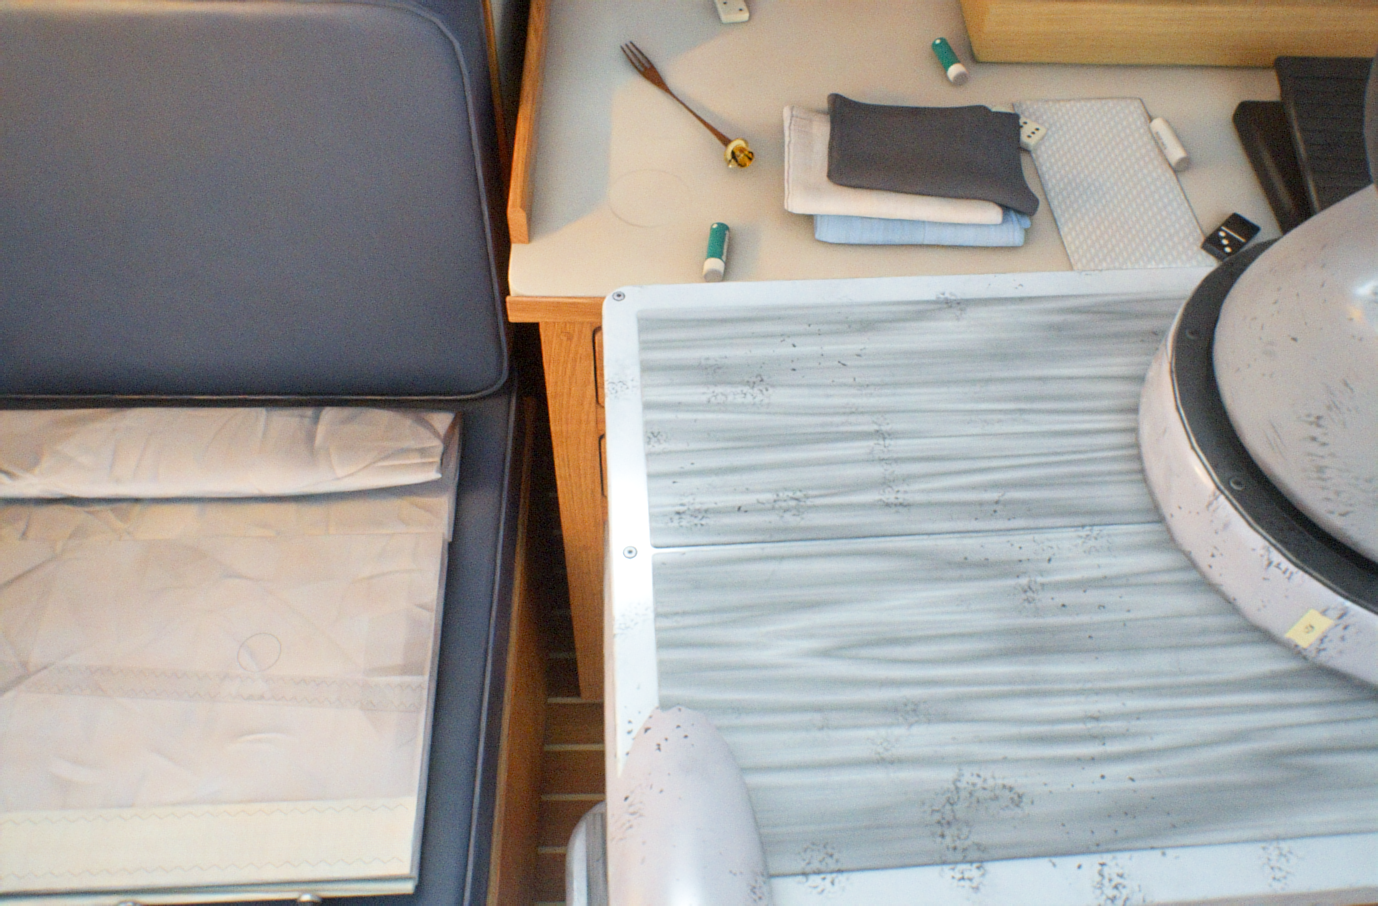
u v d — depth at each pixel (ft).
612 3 3.429
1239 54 3.307
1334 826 1.202
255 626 3.062
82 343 3.392
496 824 3.219
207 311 3.297
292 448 3.350
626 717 1.246
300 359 3.470
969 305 1.615
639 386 1.513
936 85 3.263
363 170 2.947
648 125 3.112
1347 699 1.287
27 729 2.874
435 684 3.098
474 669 3.163
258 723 2.907
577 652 4.334
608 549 1.669
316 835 2.745
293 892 2.715
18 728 2.874
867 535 1.390
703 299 1.608
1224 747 1.248
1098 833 1.188
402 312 3.334
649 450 1.448
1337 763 1.242
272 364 3.486
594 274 2.783
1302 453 1.217
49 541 3.190
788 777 1.209
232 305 3.281
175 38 2.648
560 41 3.312
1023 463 1.459
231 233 3.080
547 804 4.418
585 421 3.221
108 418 3.457
